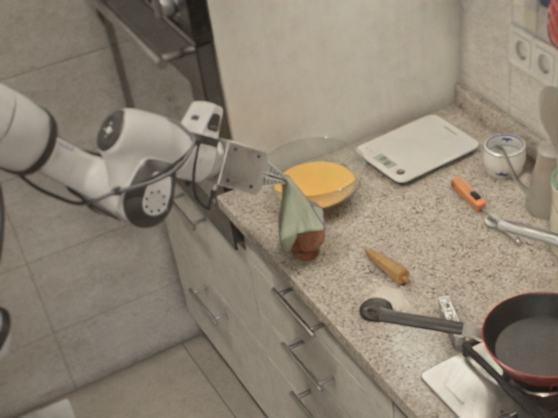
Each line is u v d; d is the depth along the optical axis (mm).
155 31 2016
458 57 2207
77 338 2840
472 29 2123
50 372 2855
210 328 2817
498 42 2061
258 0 1860
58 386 2899
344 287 1826
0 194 1508
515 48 2003
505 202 1991
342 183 1999
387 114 2187
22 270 2619
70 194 2570
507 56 2054
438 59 2179
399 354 1691
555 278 1814
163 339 3018
